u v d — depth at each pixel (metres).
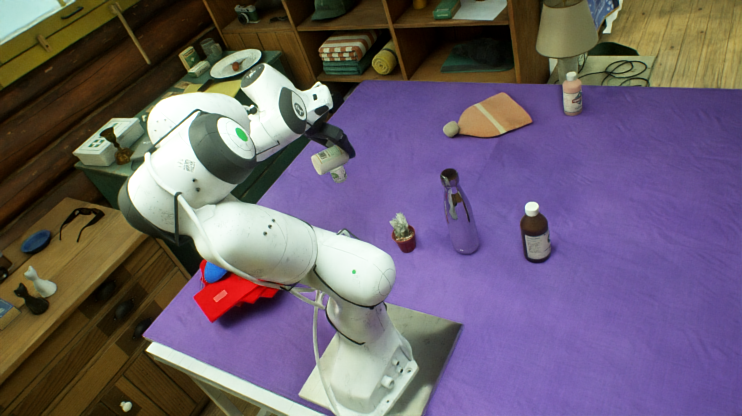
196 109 0.760
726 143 1.409
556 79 2.243
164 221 0.744
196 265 2.325
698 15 3.436
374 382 1.080
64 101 2.130
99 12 2.159
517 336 1.163
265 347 1.332
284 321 1.377
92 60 2.238
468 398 1.091
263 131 1.091
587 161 1.503
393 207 1.586
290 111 1.084
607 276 1.212
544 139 1.625
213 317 1.343
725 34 3.205
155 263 1.911
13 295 1.763
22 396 1.586
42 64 2.037
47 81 2.063
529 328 1.170
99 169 2.057
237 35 2.611
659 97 1.622
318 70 2.569
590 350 1.095
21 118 2.031
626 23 3.604
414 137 1.821
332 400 1.080
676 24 3.429
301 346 1.304
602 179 1.437
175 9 2.519
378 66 2.366
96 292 1.737
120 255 1.765
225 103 0.859
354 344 1.069
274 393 1.234
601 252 1.265
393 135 1.864
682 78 3.011
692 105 1.555
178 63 2.552
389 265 0.917
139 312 1.884
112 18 2.240
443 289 1.312
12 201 2.017
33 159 2.094
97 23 2.159
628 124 1.570
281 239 0.789
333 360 1.231
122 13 2.273
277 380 1.251
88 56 2.186
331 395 1.156
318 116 1.215
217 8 2.612
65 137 2.188
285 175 1.866
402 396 1.118
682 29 3.369
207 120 0.710
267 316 1.406
